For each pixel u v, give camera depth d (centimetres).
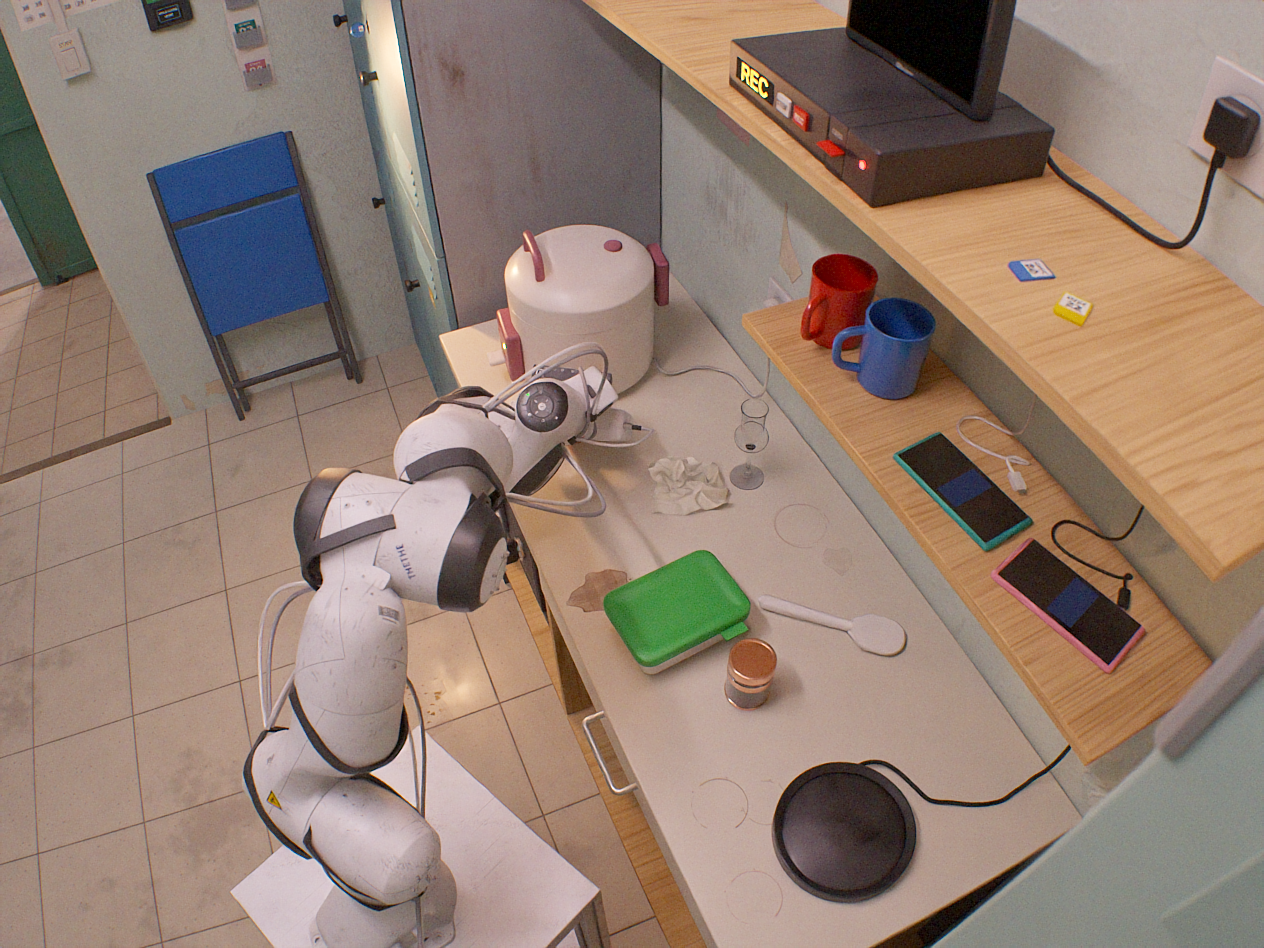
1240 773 21.6
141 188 215.5
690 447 146.5
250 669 208.7
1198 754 23.2
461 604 82.4
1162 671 74.6
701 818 104.3
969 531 85.8
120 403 277.4
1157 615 78.8
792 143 74.8
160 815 181.7
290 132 222.6
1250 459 48.5
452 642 214.0
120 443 264.2
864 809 102.6
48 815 179.6
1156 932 26.5
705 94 85.2
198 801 184.6
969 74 65.9
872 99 70.3
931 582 123.1
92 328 307.6
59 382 286.7
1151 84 62.7
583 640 122.0
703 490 137.4
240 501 246.4
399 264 252.4
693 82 86.7
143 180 214.2
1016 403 94.2
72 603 221.8
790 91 72.8
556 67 144.2
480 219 159.8
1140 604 79.8
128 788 185.8
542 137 152.9
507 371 160.4
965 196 68.8
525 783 189.0
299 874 116.9
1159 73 61.5
